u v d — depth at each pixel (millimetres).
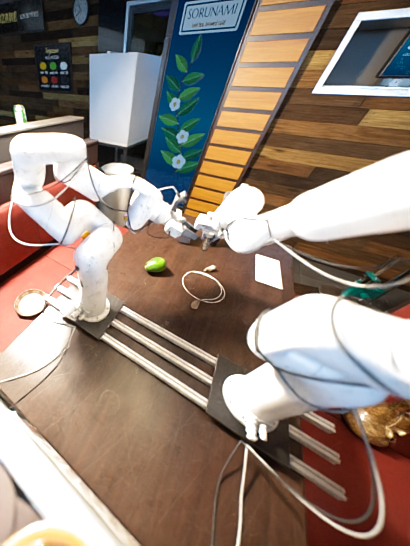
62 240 520
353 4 1237
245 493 427
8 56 4007
